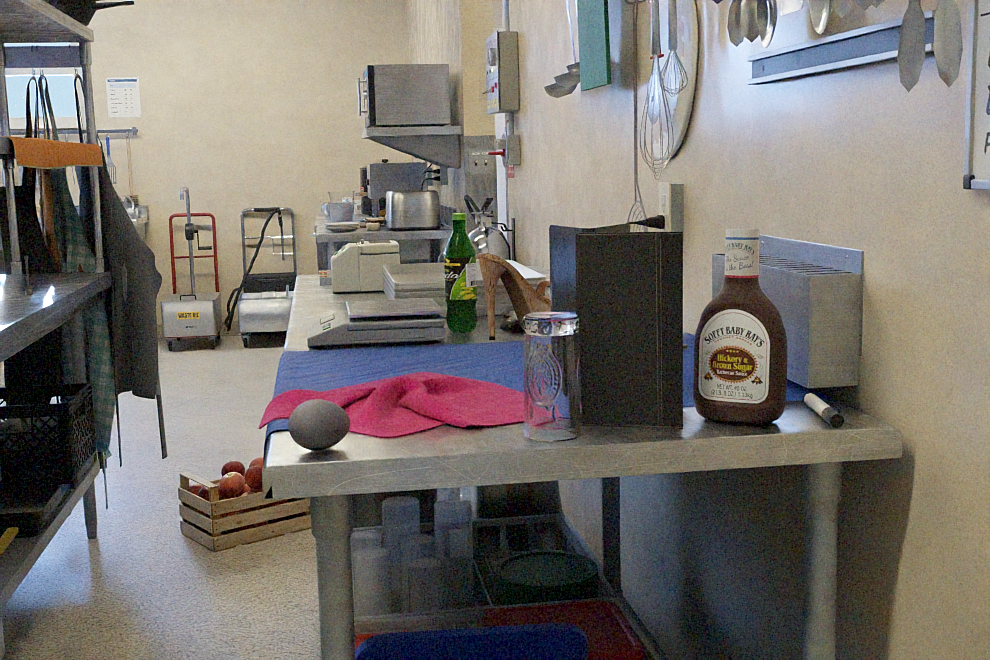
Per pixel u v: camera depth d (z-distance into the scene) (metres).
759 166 1.850
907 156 1.386
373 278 2.962
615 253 1.387
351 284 2.956
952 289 1.301
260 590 3.370
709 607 2.200
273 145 8.313
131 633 3.080
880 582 1.505
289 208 8.354
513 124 4.032
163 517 4.099
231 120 8.244
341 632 1.357
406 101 5.570
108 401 3.916
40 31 3.766
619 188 2.714
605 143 2.825
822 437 1.372
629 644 1.792
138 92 8.117
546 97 3.513
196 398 6.203
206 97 8.196
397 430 1.417
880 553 1.501
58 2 3.507
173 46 8.114
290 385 1.723
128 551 3.742
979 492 1.265
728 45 1.963
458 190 5.811
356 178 8.436
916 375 1.389
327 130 8.357
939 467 1.346
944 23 1.172
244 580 3.454
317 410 1.311
